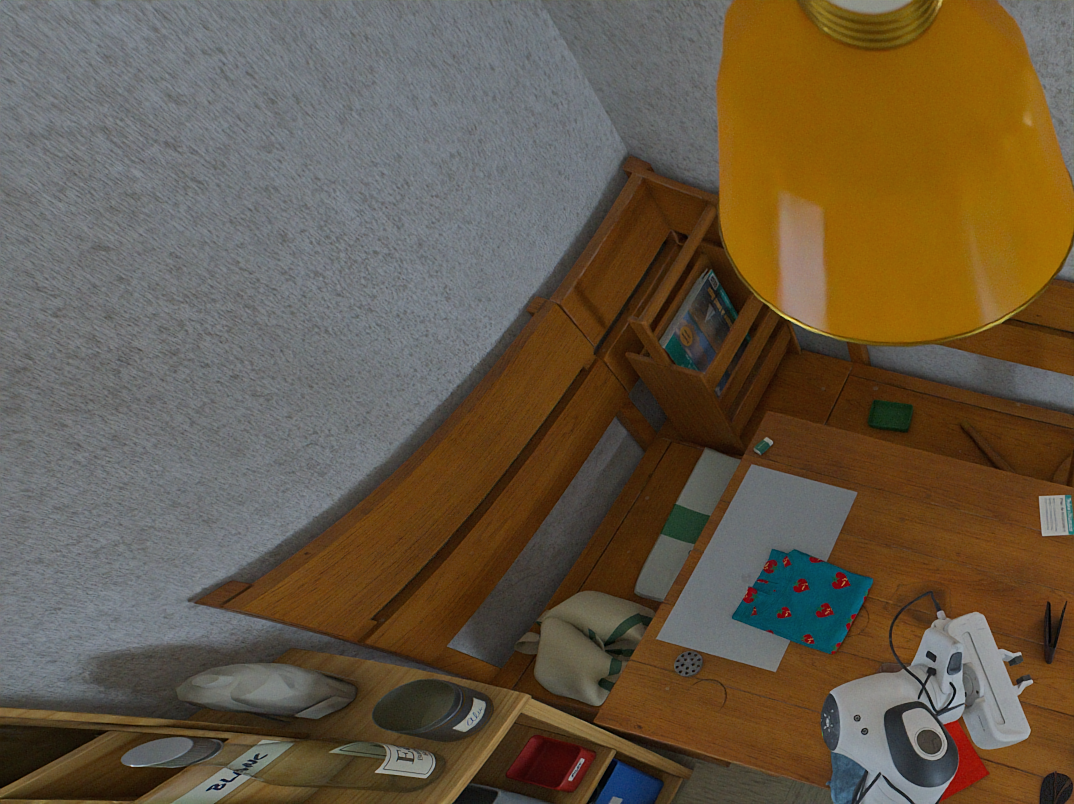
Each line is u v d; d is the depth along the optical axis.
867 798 0.810
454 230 1.433
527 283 1.552
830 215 0.475
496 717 1.299
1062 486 1.513
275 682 1.230
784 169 0.475
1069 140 1.377
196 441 1.234
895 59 0.459
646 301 1.773
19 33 1.154
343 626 1.351
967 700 0.927
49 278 1.156
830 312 0.517
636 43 1.544
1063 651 1.353
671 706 1.306
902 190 0.467
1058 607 1.393
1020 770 1.259
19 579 1.186
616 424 1.843
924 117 0.464
